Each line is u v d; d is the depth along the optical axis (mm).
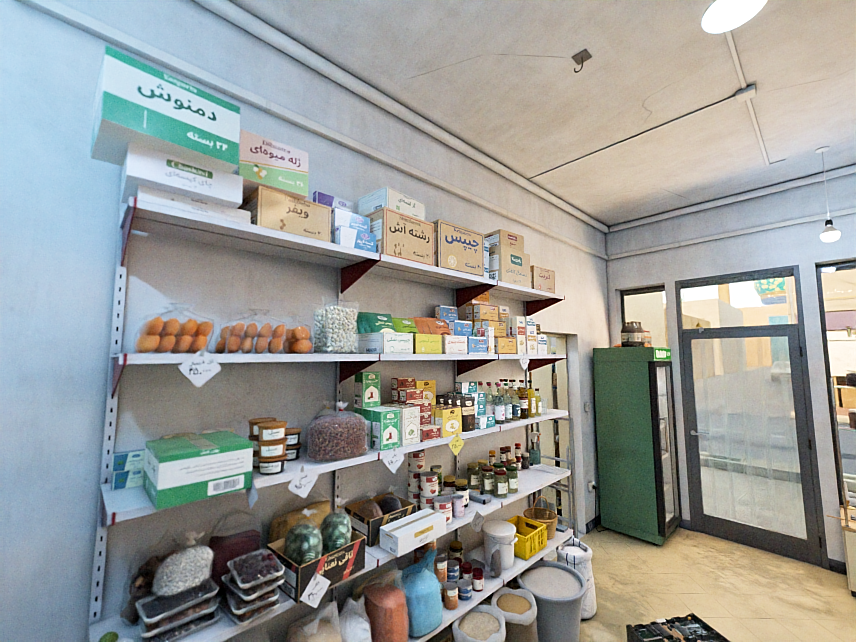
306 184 1567
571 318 4020
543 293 2885
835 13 1842
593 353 4192
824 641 2477
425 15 1811
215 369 1297
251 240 1576
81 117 1397
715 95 2389
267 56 1896
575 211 4107
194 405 1578
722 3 1515
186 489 1156
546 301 3232
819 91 2374
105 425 1370
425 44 1976
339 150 2150
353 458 1648
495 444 2968
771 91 2364
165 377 1516
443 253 2181
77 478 1326
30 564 1242
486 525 2560
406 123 2528
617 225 4646
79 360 1348
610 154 3058
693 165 3253
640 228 4517
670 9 1798
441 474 2376
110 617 1364
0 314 1230
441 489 2362
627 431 3895
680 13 1820
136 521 1428
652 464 3714
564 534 2896
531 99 2399
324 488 1952
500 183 3256
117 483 1286
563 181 3517
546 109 2497
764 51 2055
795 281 3526
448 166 2796
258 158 1449
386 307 2308
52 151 1339
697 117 2603
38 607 1249
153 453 1202
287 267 1892
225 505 1634
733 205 3889
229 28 1779
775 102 2466
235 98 1772
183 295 1577
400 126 2488
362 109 2282
